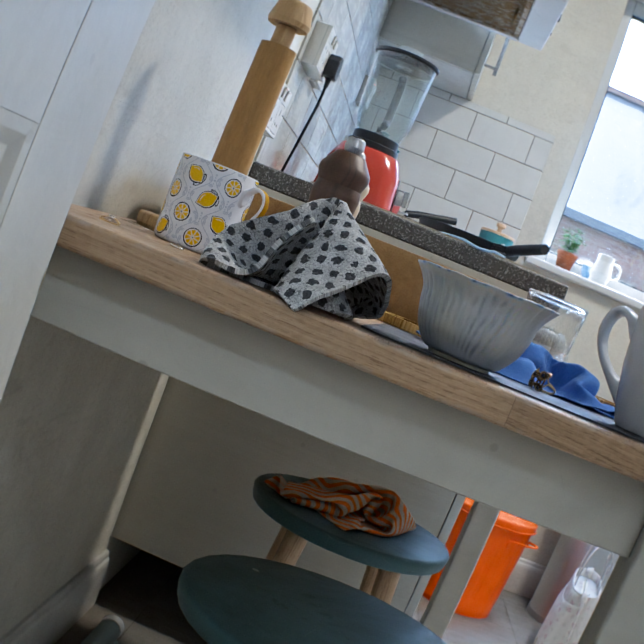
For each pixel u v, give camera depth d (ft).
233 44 4.342
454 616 8.714
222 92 4.511
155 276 2.353
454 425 2.432
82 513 5.006
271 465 5.886
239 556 3.499
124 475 5.719
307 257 2.419
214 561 3.337
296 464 5.873
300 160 7.513
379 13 8.498
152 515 5.955
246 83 3.513
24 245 1.896
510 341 2.421
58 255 2.512
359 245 2.427
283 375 2.467
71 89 1.805
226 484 5.911
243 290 2.337
